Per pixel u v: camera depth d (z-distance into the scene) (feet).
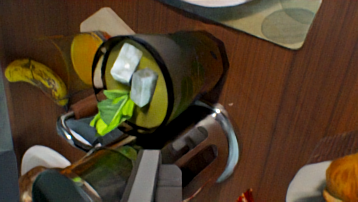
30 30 1.755
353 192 0.505
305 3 0.875
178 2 1.116
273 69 1.002
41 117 1.978
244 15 0.988
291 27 0.916
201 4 0.994
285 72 0.982
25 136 2.192
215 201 1.320
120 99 0.832
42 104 1.922
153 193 0.249
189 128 1.014
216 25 1.073
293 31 0.916
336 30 0.864
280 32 0.939
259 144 1.114
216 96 1.159
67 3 1.498
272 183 1.130
